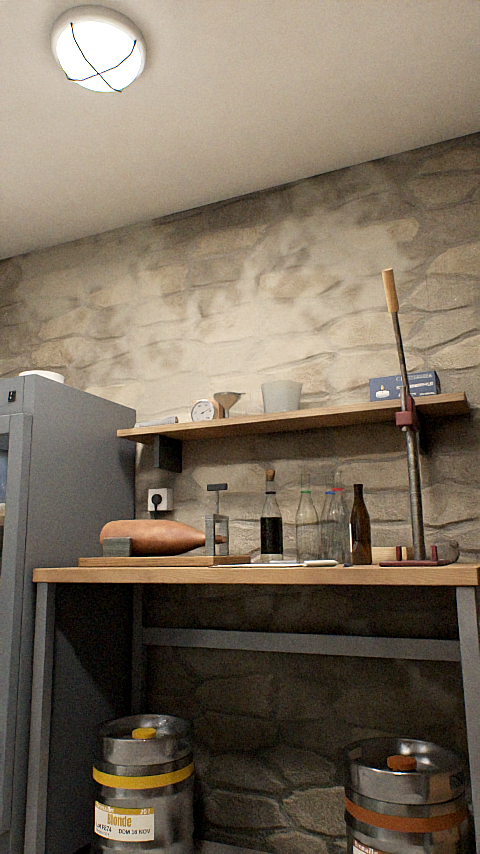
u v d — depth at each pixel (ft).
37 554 6.221
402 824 4.721
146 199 8.203
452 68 6.047
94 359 8.673
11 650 5.797
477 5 5.353
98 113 6.600
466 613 4.454
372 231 7.281
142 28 5.543
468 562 6.230
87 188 7.941
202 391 7.858
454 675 6.105
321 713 6.566
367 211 7.352
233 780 6.829
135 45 5.579
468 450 6.416
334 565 5.275
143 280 8.558
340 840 6.272
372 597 6.557
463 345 6.622
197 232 8.321
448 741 6.026
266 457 7.338
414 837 4.691
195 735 7.101
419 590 6.376
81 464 6.981
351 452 6.923
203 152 7.260
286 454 7.240
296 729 6.644
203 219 8.318
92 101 6.425
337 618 6.669
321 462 7.047
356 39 5.691
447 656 6.011
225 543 6.445
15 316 9.456
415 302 6.920
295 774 6.567
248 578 5.150
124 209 8.433
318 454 7.078
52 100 6.403
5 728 5.659
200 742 7.062
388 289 5.323
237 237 8.044
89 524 7.010
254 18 5.454
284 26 5.541
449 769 4.851
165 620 7.513
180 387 8.005
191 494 7.666
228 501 7.442
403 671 6.304
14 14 5.384
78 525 6.835
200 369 7.927
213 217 8.256
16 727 5.772
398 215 7.182
